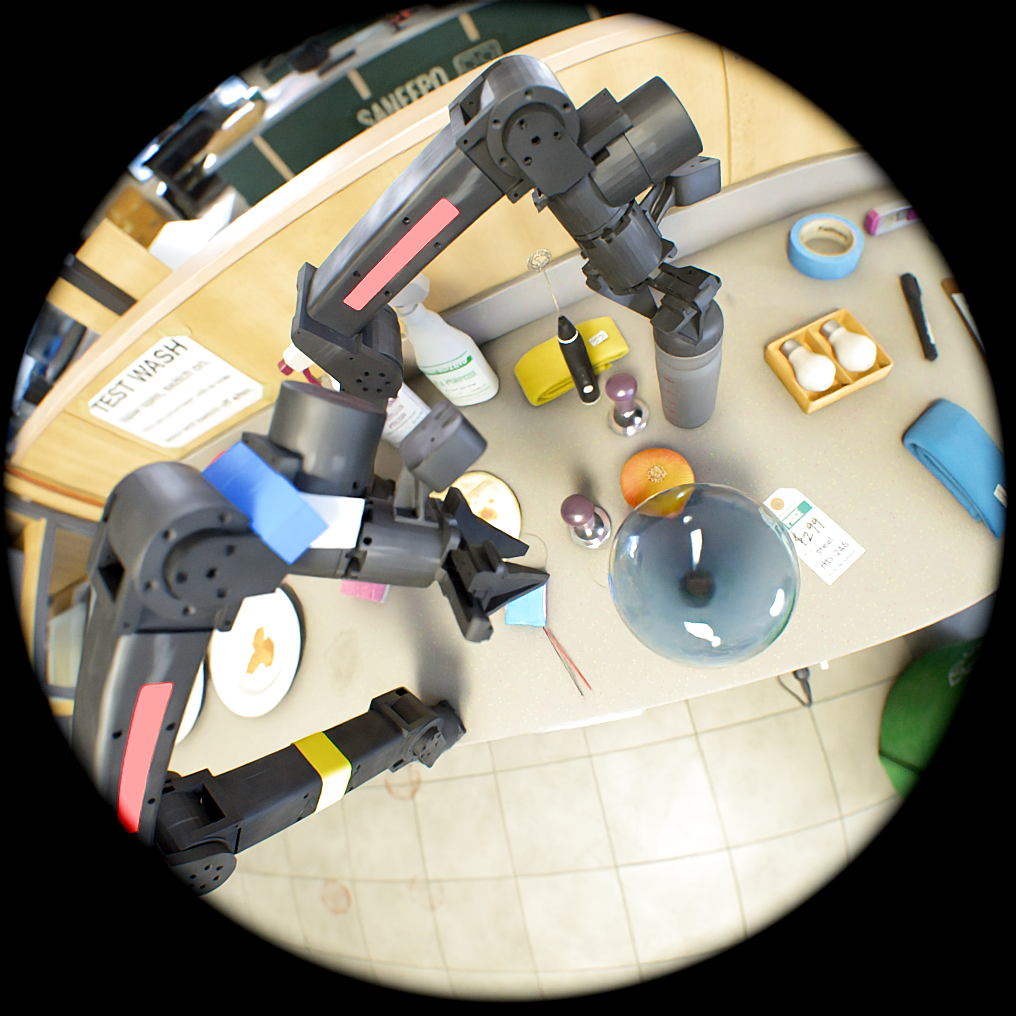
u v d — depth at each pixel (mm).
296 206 506
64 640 1260
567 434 656
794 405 545
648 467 526
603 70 432
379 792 1510
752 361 584
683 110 244
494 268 664
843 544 474
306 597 744
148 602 176
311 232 547
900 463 474
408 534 277
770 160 559
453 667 606
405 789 1480
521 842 1288
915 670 979
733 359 596
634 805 1213
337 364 390
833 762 1058
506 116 236
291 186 519
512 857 1281
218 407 794
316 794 351
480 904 1261
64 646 1250
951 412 440
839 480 497
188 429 826
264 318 650
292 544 219
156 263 607
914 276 512
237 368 725
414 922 1307
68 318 3659
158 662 193
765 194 589
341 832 1509
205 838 255
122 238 549
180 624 200
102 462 845
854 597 453
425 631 639
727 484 547
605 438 631
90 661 190
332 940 1370
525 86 222
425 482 263
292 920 1450
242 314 632
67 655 1226
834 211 604
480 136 247
